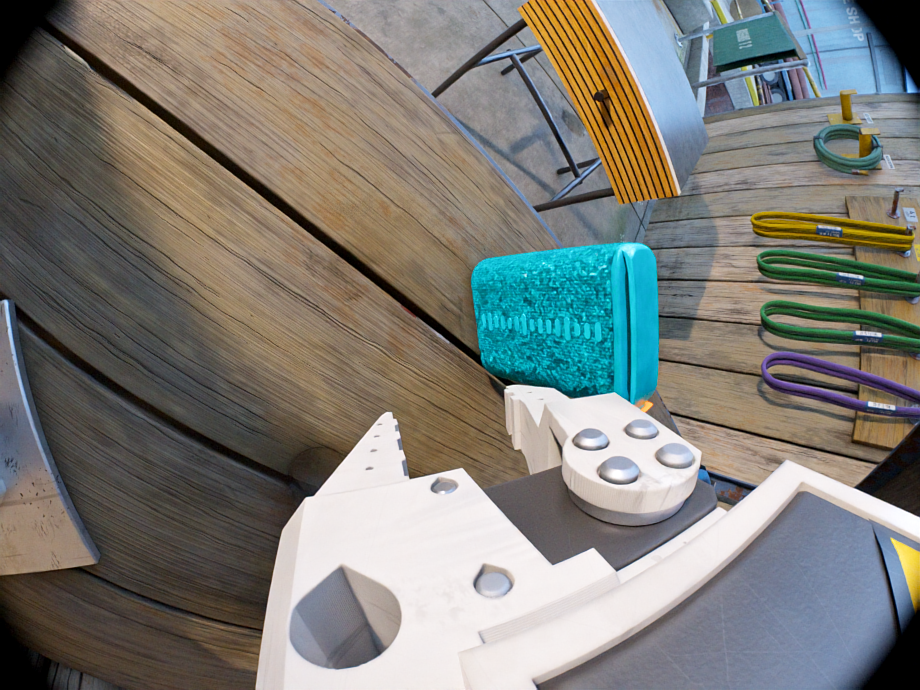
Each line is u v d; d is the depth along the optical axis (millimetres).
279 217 166
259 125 149
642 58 432
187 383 149
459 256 235
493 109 914
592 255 156
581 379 175
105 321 119
